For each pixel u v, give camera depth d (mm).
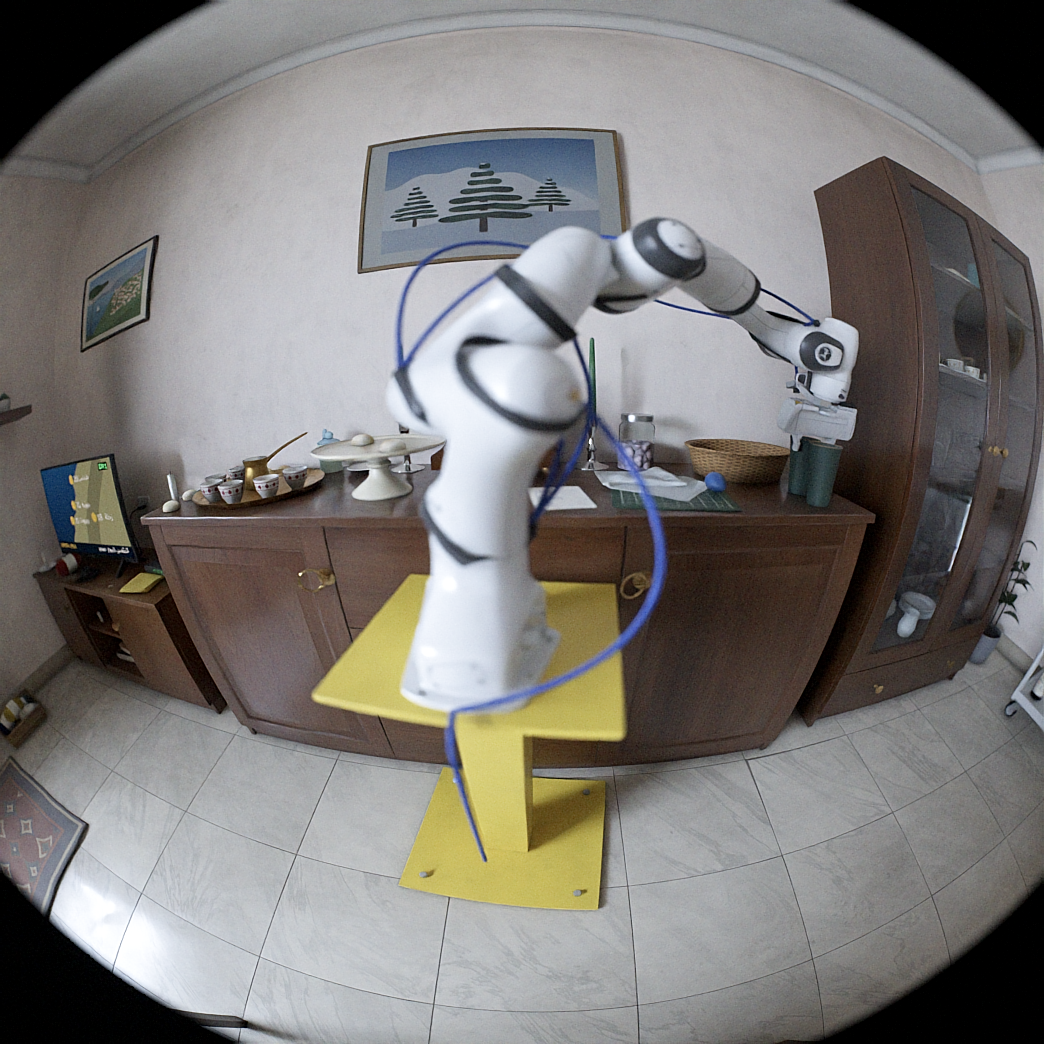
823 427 744
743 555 764
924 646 935
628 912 559
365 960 381
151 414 1133
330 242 944
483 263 980
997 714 745
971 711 839
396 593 667
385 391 1118
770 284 956
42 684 883
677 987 300
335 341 1062
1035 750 448
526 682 451
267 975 234
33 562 999
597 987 339
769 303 980
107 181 647
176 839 562
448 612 451
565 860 728
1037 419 623
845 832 624
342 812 844
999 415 646
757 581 778
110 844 403
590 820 853
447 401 383
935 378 642
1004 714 721
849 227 715
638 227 421
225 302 998
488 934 510
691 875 641
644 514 726
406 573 787
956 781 589
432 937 487
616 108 741
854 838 590
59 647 1082
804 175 775
